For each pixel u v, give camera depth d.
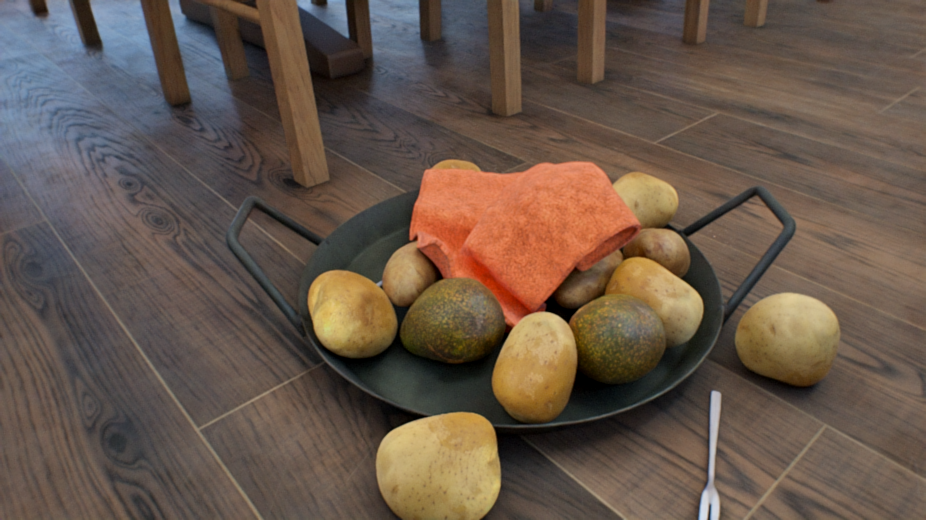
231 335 0.605
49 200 0.837
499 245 0.594
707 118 1.047
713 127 1.013
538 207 0.580
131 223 0.784
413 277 0.569
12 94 1.188
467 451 0.417
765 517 0.438
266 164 0.920
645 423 0.509
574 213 0.569
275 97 1.156
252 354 0.583
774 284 0.662
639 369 0.494
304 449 0.492
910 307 0.627
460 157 0.931
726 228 0.756
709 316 0.585
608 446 0.490
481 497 0.410
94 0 1.872
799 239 0.734
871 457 0.478
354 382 0.503
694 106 1.091
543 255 0.578
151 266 0.705
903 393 0.532
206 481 0.468
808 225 0.759
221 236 0.756
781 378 0.525
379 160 0.926
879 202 0.804
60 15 1.718
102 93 1.186
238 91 1.186
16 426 0.515
